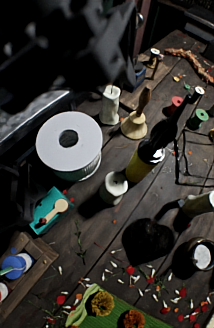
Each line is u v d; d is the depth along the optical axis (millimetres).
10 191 171
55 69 56
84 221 359
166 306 287
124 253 336
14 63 56
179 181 404
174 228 359
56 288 299
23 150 1192
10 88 73
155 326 267
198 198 319
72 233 347
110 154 424
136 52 1412
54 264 319
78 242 339
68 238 343
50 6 54
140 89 495
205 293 299
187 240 348
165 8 1546
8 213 159
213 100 529
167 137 203
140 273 319
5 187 177
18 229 342
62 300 288
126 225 359
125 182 282
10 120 432
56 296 292
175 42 676
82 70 56
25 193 187
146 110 486
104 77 57
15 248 272
